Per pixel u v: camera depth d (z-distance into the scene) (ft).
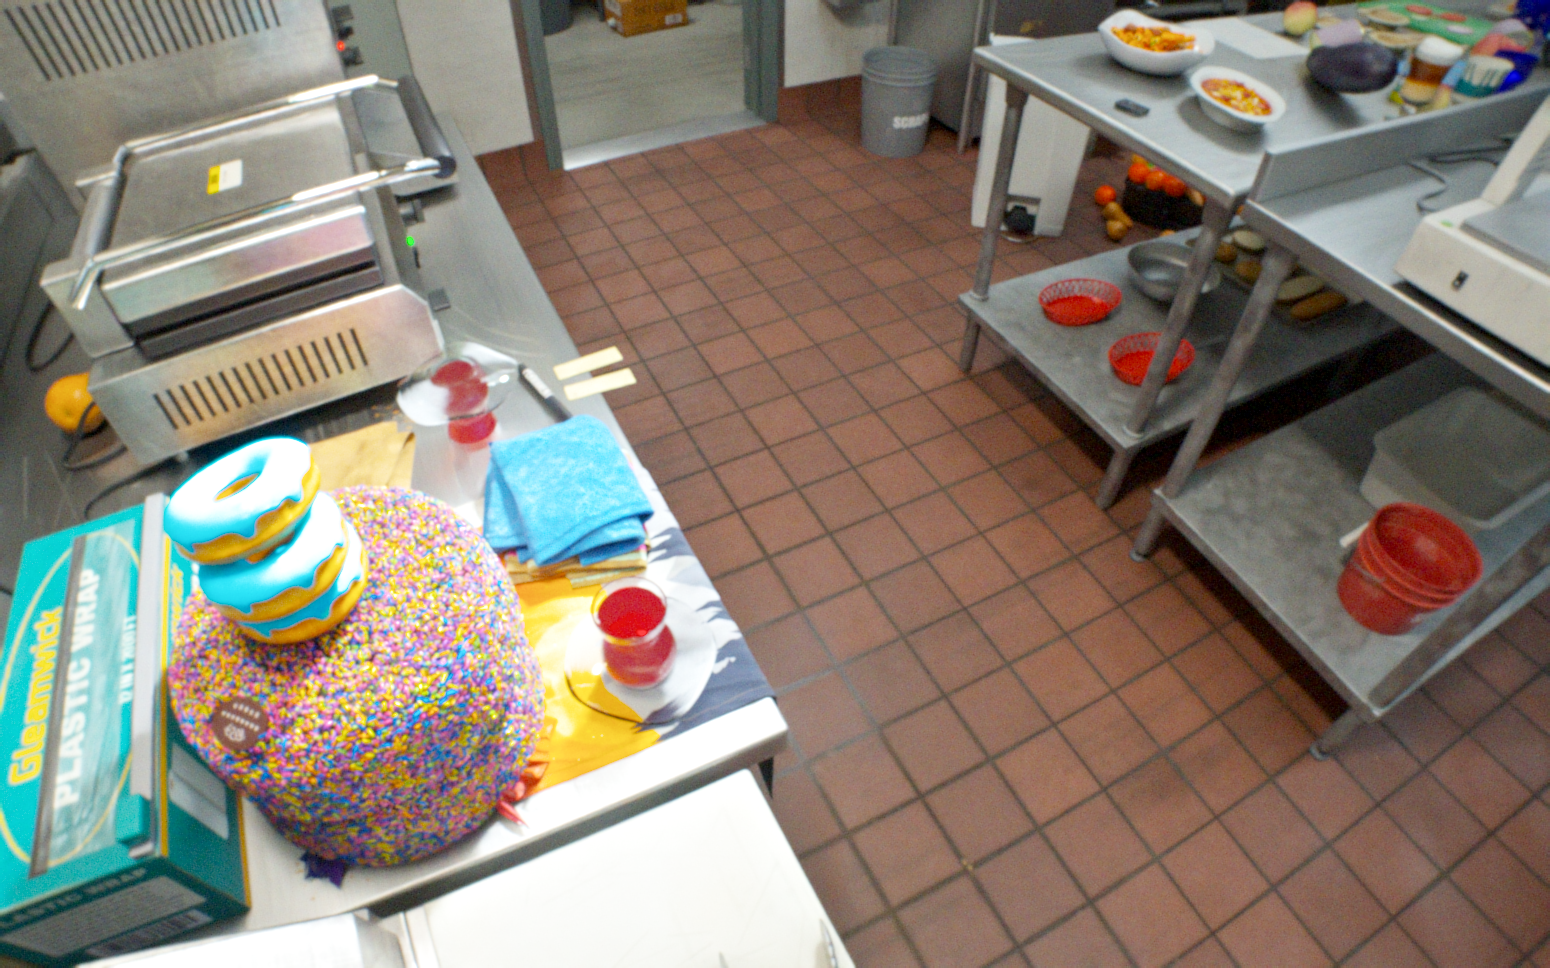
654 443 7.052
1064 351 6.535
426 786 1.668
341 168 2.660
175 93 3.057
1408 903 4.300
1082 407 6.087
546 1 14.052
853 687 5.462
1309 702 5.236
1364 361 7.764
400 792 1.635
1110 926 4.345
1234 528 5.383
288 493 1.445
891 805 4.903
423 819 1.760
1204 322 6.820
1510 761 4.854
